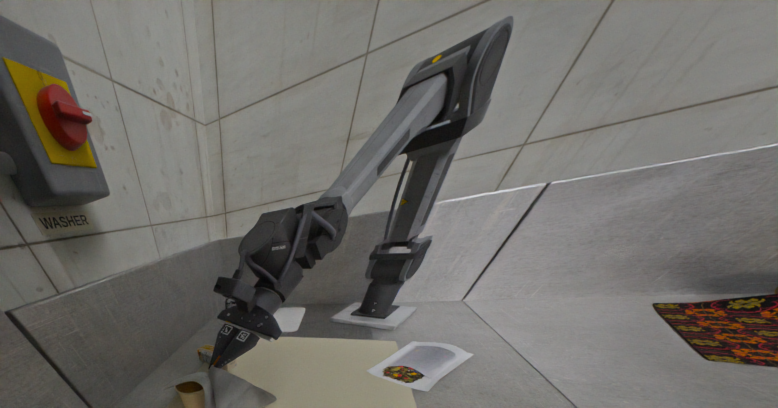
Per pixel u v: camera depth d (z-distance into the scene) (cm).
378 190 51.1
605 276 45.5
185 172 52.5
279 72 45.2
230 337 36.4
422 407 32.6
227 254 72.9
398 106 28.6
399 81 40.7
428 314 54.5
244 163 57.1
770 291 39.5
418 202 39.1
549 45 33.8
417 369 37.7
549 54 34.2
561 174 40.7
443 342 44.3
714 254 39.1
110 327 40.5
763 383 26.9
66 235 32.7
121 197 39.2
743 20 28.4
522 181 42.8
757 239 36.7
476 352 40.3
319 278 67.0
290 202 58.9
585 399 29.2
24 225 28.1
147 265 45.3
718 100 31.9
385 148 27.9
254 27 42.8
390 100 42.4
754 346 31.1
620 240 41.9
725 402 25.9
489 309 51.5
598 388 30.1
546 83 35.7
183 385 40.4
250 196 61.4
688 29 29.8
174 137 47.0
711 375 28.9
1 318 22.9
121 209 39.7
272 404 38.2
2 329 23.1
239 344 34.7
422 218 40.6
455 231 49.4
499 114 39.1
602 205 40.1
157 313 51.4
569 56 33.7
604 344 36.5
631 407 27.3
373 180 29.5
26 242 28.6
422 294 59.7
